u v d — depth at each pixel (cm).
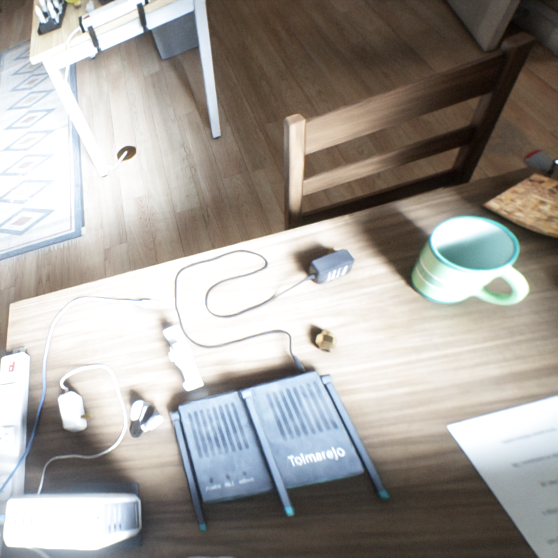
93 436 64.8
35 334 79.9
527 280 53.8
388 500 47.6
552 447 44.6
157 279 75.8
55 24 150.6
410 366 53.7
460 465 46.8
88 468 62.5
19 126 266.3
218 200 173.1
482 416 48.3
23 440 67.5
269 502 51.8
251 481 50.9
